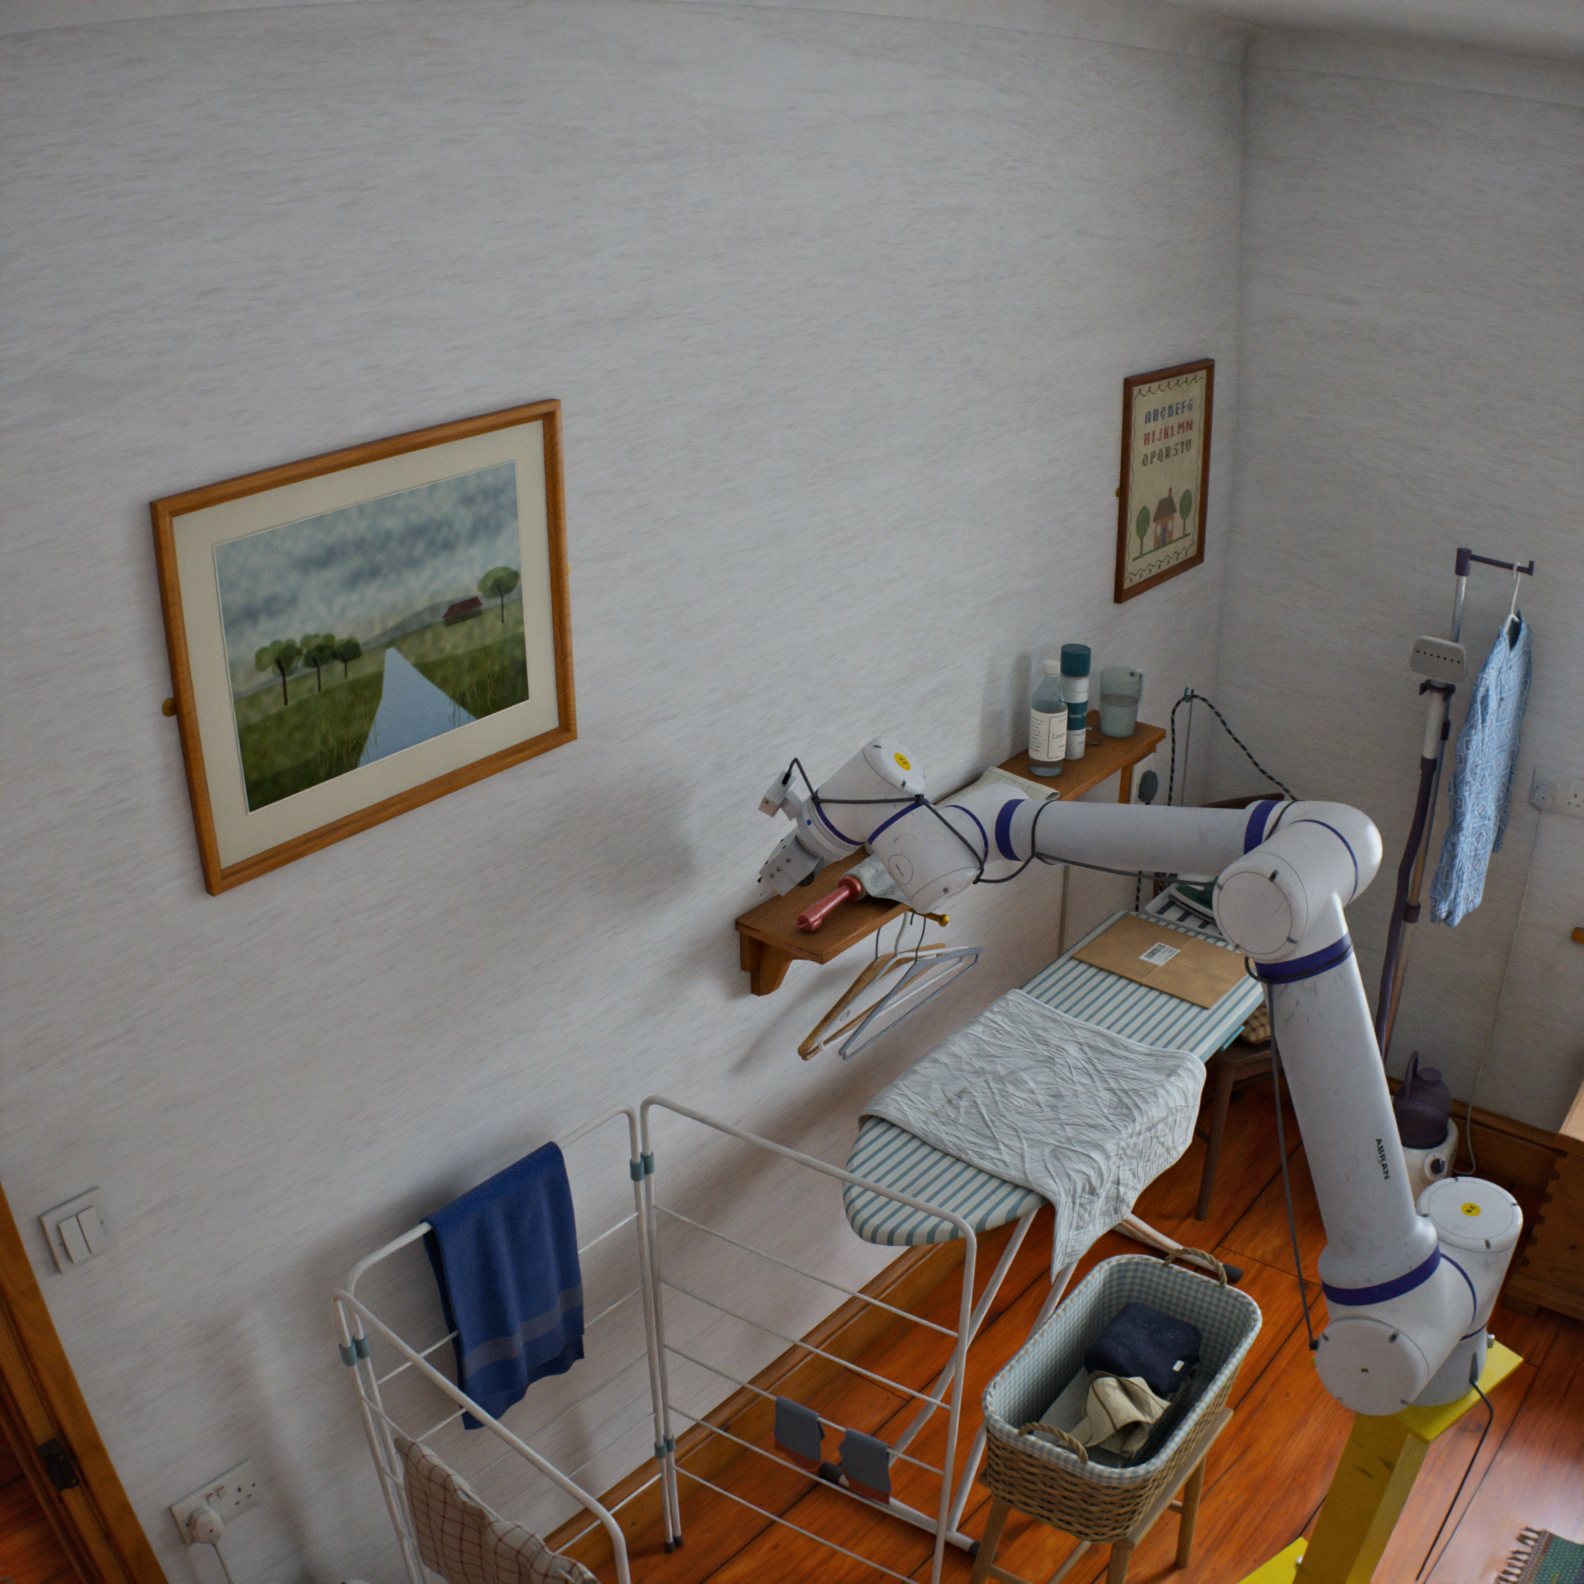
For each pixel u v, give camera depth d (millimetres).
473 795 1959
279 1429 1938
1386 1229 1723
